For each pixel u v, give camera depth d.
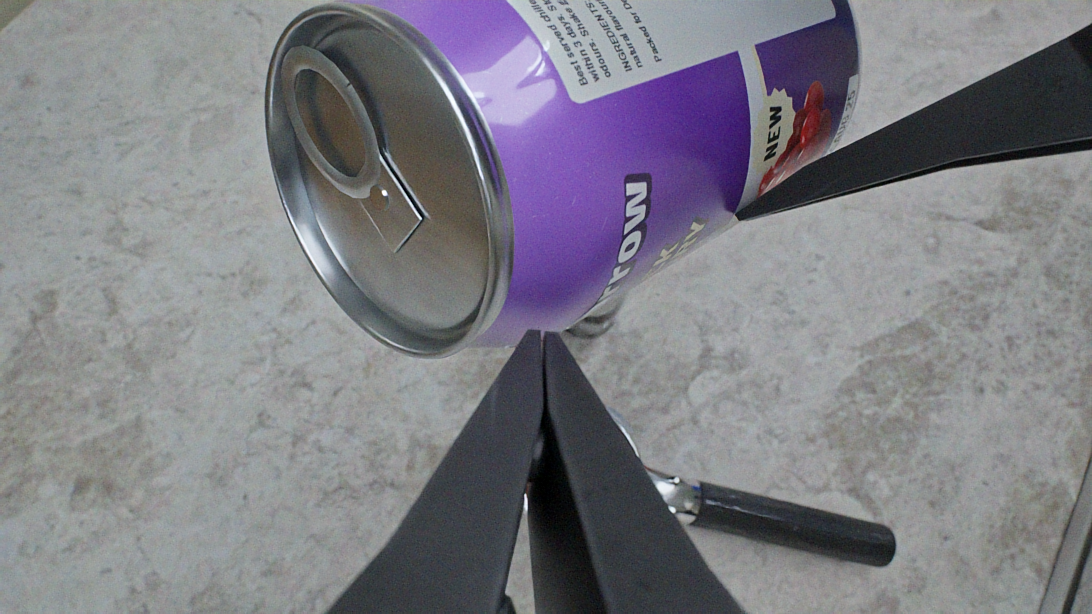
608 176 0.111
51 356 0.448
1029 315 0.501
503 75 0.104
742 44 0.134
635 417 0.459
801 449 0.459
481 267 0.114
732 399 0.467
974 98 0.125
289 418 0.445
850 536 0.416
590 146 0.108
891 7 0.582
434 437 0.447
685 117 0.122
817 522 0.414
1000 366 0.487
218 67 0.524
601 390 0.464
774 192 0.144
